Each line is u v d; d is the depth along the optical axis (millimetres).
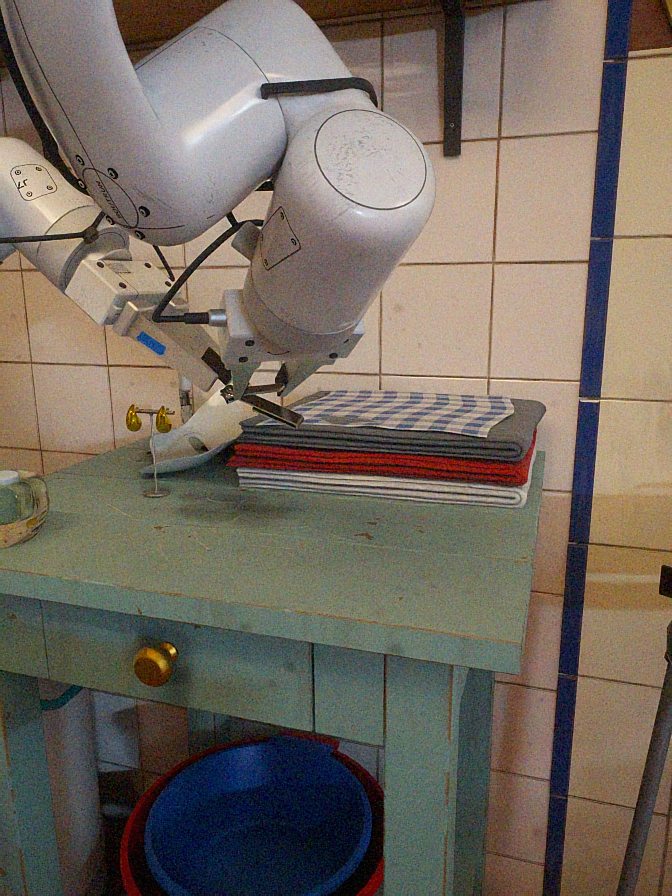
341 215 308
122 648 604
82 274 548
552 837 1075
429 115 902
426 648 468
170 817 952
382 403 880
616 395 907
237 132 308
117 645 605
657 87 818
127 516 695
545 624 1006
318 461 753
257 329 439
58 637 624
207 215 317
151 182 291
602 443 926
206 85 299
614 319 888
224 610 512
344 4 862
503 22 853
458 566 568
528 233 896
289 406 888
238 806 1036
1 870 720
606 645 985
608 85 829
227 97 303
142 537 638
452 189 913
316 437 757
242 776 1044
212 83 300
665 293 863
